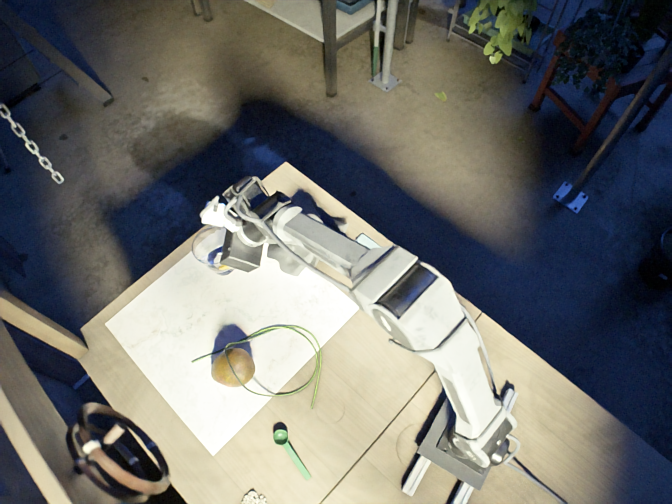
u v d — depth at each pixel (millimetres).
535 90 2390
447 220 1947
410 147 2160
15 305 628
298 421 781
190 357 835
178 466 738
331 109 2292
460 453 693
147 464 1446
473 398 535
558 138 2206
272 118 2260
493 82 2415
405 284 495
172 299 894
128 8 2839
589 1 2921
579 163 2123
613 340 1667
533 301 1754
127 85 2415
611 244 1888
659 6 1495
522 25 1520
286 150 2149
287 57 2514
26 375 430
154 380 811
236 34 2638
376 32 2179
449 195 2015
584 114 2302
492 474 733
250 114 2276
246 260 761
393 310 480
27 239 1899
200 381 812
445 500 714
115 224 1937
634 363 1619
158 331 860
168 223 1939
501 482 726
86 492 348
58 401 1338
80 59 2560
